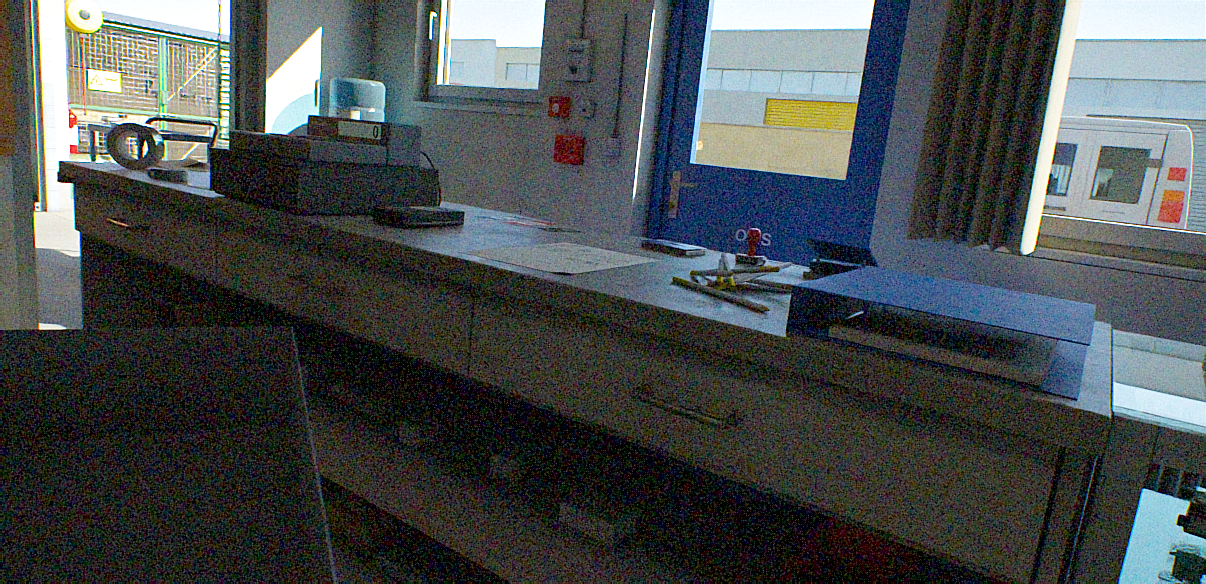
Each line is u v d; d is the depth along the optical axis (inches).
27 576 25.96
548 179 129.02
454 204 74.79
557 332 39.51
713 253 57.31
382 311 48.23
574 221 126.49
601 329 37.75
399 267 46.79
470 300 43.24
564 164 126.61
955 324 35.23
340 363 80.60
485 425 67.57
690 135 118.57
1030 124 83.89
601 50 119.88
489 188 137.64
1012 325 27.69
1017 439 26.95
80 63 320.11
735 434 33.76
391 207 54.09
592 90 121.68
